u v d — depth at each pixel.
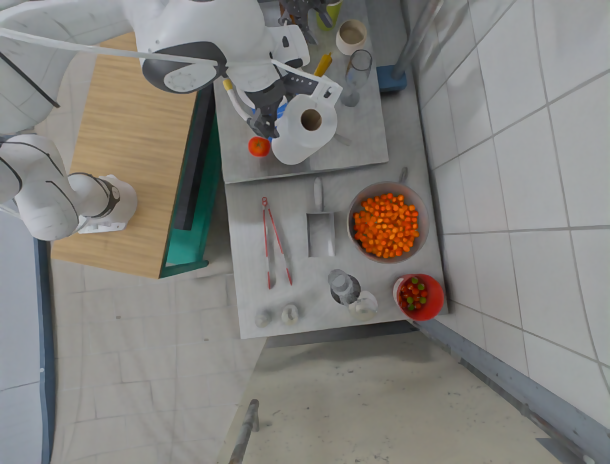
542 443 0.614
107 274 1.698
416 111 1.107
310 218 1.083
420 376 0.948
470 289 0.922
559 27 0.514
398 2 1.132
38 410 1.625
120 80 1.175
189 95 1.170
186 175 1.473
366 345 1.270
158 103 1.169
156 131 1.163
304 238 1.083
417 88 1.125
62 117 1.751
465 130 0.842
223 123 1.028
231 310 1.682
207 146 1.576
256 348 1.670
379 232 1.048
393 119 1.106
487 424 0.679
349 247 1.081
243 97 1.012
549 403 0.636
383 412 0.777
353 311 0.969
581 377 0.559
